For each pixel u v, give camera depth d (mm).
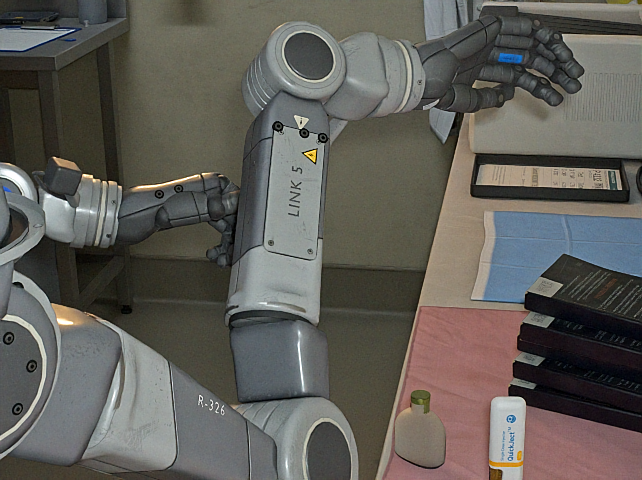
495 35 959
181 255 3516
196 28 3257
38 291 566
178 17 3255
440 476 1043
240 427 719
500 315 1367
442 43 932
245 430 723
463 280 1470
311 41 873
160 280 3556
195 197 1015
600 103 1907
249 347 818
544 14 2188
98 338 607
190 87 3322
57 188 917
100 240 1019
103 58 3220
